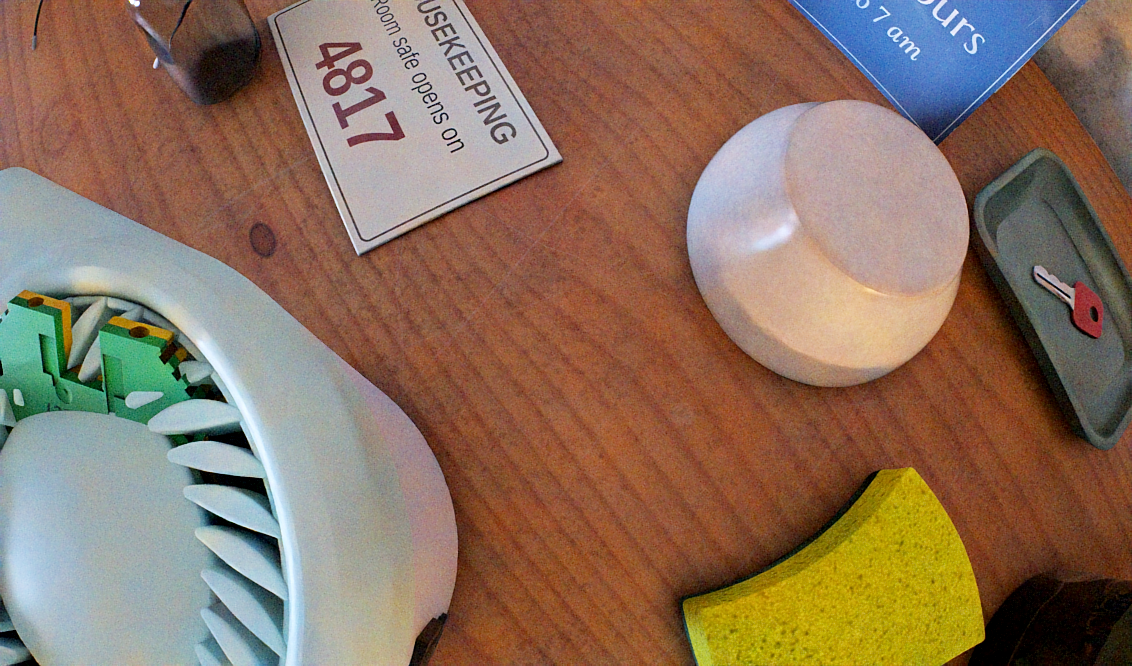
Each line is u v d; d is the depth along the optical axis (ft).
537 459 0.649
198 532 0.252
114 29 0.724
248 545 0.255
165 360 0.260
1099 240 0.744
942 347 0.722
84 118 0.686
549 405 0.663
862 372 0.637
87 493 0.245
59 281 0.258
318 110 0.707
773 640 0.540
